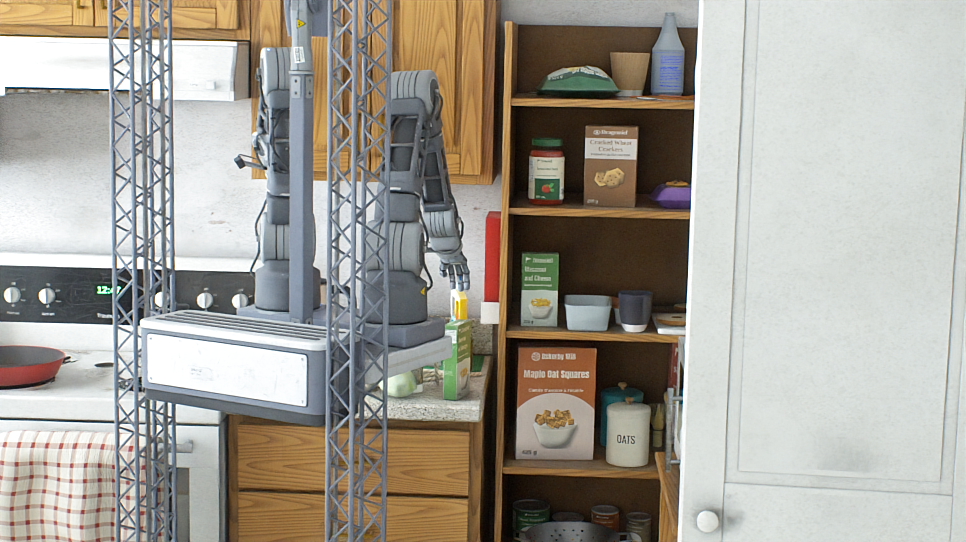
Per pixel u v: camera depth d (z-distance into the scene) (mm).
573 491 4215
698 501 2621
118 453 3105
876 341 2545
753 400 2585
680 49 3949
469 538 3661
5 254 4159
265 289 3261
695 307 2574
